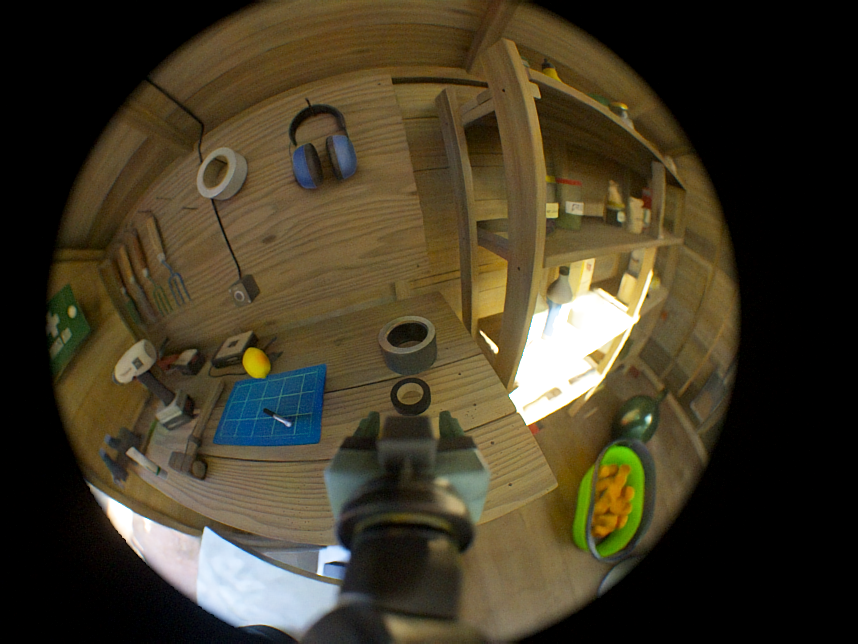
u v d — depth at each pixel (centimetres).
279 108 24.7
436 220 50.6
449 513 5.8
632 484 28.8
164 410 26.8
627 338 64.9
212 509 15.6
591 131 18.8
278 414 32.5
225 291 46.3
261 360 39.5
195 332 50.8
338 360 42.5
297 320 61.1
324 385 37.2
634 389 73.0
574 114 14.7
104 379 21.8
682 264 35.5
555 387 68.8
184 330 49.4
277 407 33.9
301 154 27.6
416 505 6.0
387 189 40.5
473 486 8.4
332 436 28.3
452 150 34.3
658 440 37.4
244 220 37.8
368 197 40.9
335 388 36.4
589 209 50.6
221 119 22.3
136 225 25.7
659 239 25.3
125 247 26.4
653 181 17.4
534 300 28.7
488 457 21.2
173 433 28.3
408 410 28.1
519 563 33.7
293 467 24.1
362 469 9.7
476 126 36.0
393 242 47.7
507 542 45.4
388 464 9.8
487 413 26.5
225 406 35.2
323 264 48.0
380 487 7.8
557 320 44.9
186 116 14.2
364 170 37.3
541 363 45.1
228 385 41.4
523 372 44.8
